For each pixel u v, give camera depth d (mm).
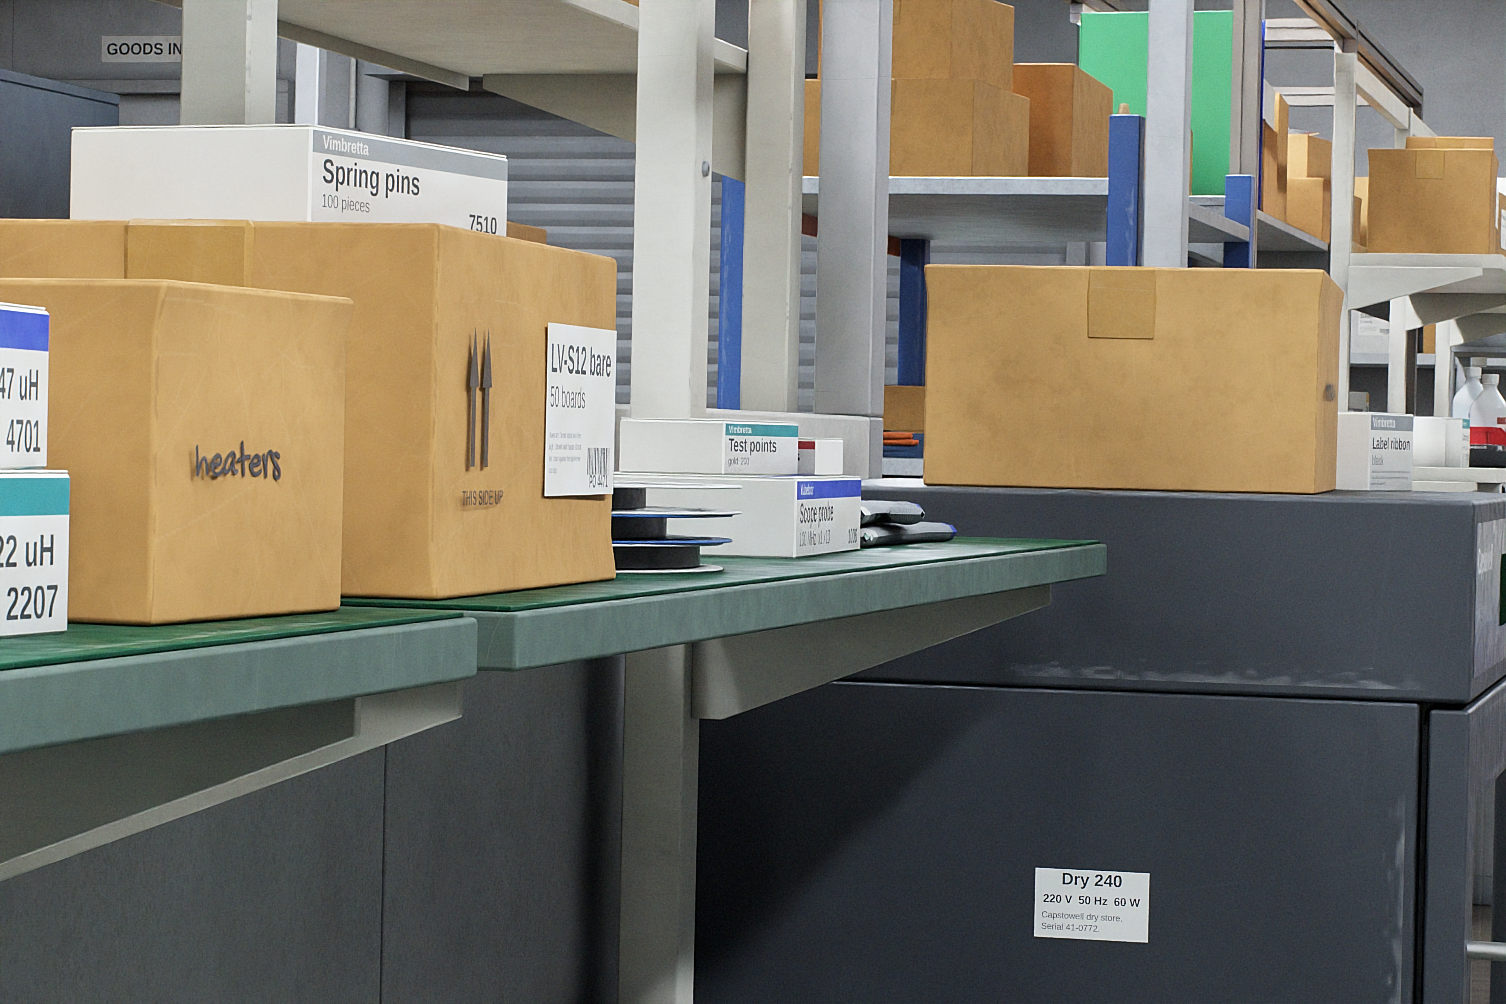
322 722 1248
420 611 1258
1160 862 2533
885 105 3264
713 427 1957
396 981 2156
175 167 1388
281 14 2856
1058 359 2626
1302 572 2508
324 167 1375
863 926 2584
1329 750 2504
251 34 2076
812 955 2593
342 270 1348
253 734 1254
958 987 2568
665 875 2472
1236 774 2520
